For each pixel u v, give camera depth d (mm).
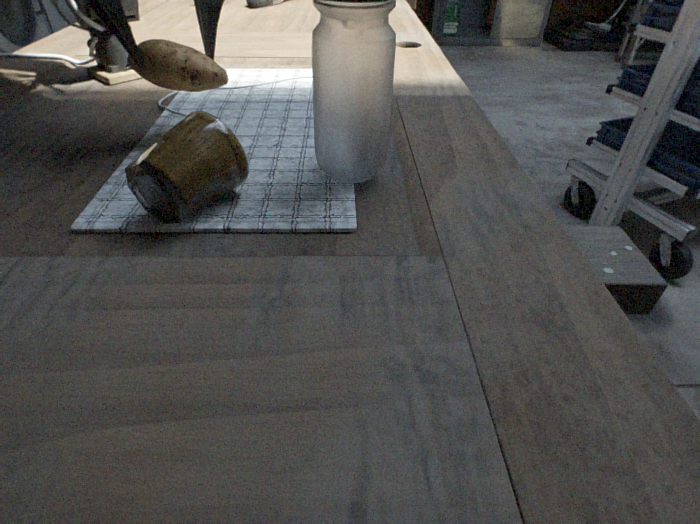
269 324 286
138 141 522
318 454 219
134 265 330
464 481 210
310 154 491
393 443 224
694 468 216
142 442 223
